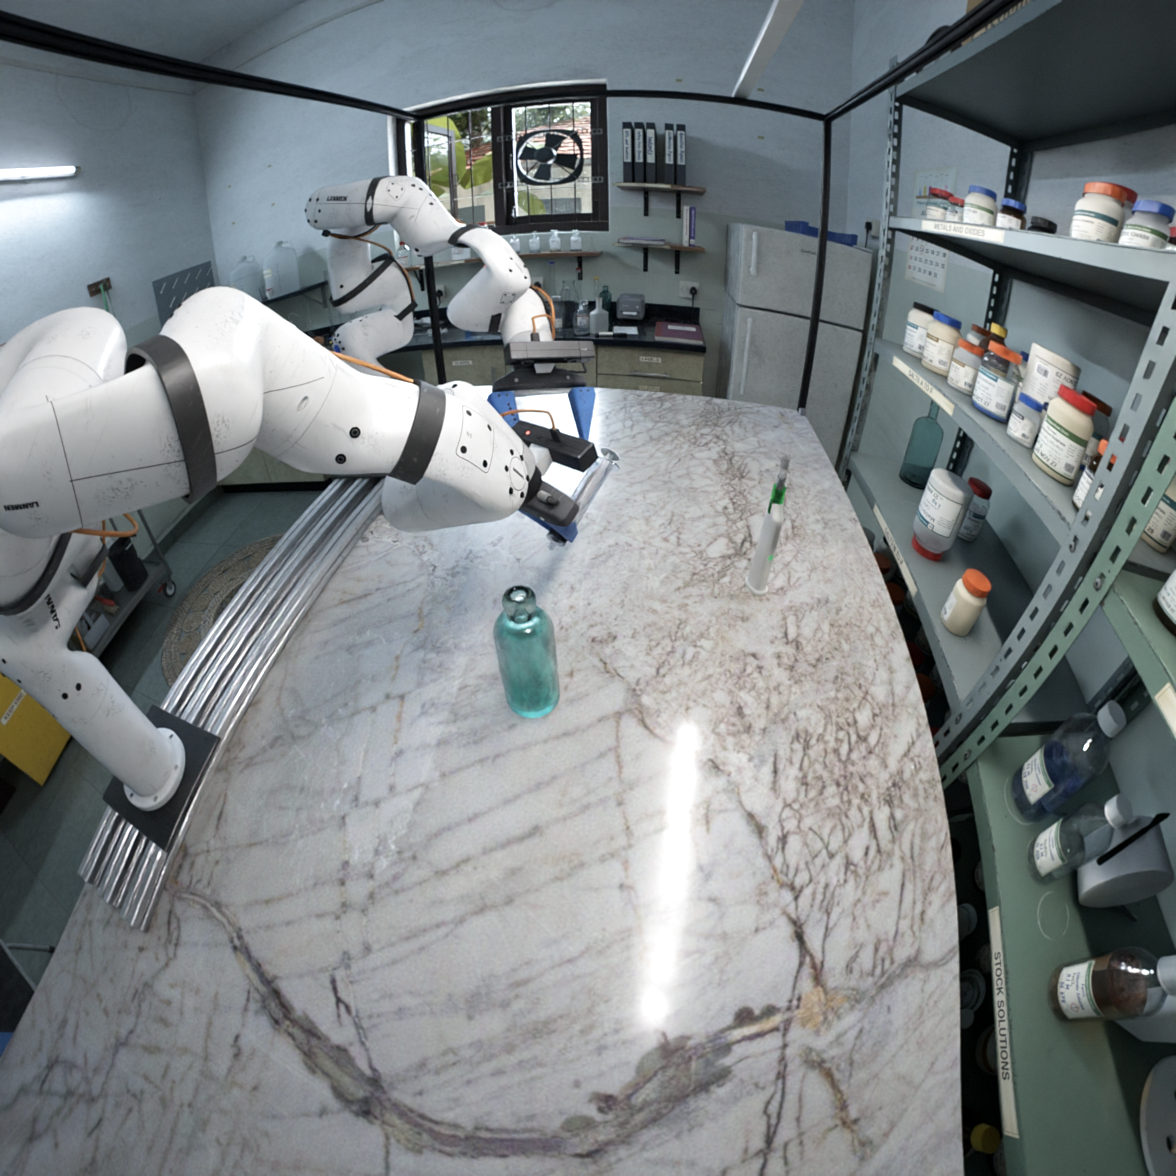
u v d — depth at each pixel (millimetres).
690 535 814
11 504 113
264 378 224
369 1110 220
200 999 262
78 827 1043
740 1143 201
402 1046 281
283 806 463
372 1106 224
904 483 1065
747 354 1737
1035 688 405
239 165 1608
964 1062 359
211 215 1839
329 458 304
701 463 998
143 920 300
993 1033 361
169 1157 125
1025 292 631
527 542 806
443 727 555
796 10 251
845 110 537
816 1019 288
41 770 1099
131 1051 187
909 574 818
